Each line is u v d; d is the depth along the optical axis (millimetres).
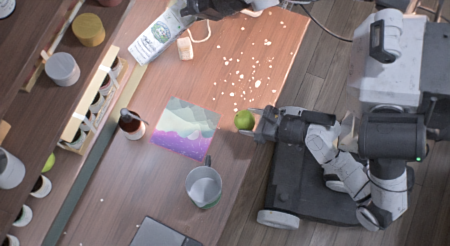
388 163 1214
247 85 1769
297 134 1449
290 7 2907
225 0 1232
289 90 2736
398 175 1243
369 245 2466
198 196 1635
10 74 941
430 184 2566
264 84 1770
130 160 1679
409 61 1245
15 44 961
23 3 991
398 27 1173
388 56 1155
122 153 1687
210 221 1613
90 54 1254
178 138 1703
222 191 1645
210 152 1688
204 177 1646
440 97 1219
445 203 2534
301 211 2351
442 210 2522
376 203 1337
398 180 1254
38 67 1217
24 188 1142
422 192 2552
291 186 2368
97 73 1476
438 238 2477
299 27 1845
